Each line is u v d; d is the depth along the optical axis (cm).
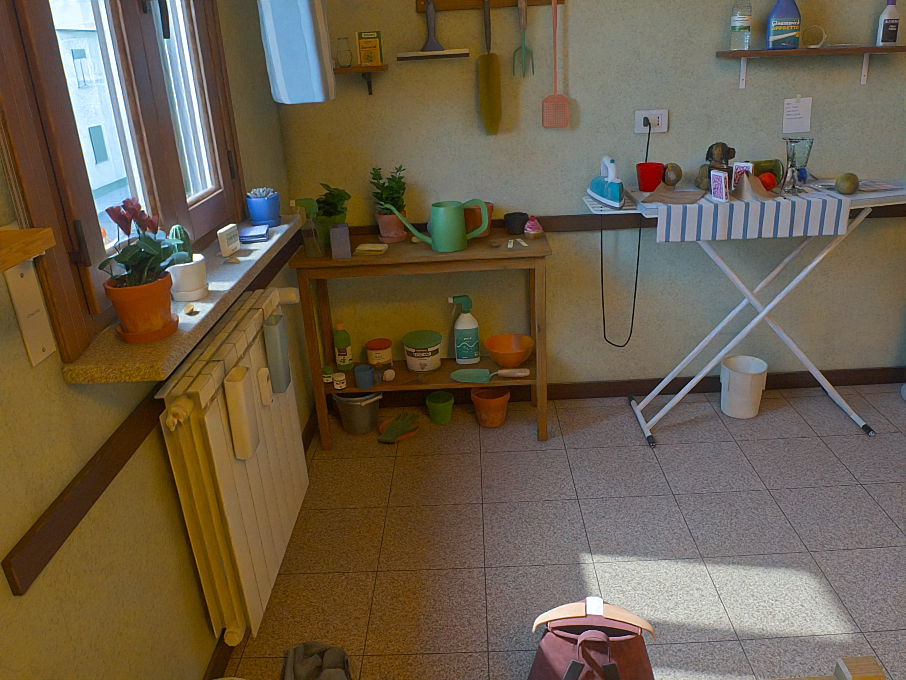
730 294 278.0
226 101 193.6
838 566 193.9
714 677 162.8
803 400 282.6
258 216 192.8
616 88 248.9
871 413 269.7
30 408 104.2
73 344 113.4
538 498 232.6
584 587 193.3
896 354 287.2
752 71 246.0
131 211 115.1
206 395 141.0
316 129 255.3
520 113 252.6
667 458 249.9
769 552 201.4
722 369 273.2
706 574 194.9
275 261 234.9
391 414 291.6
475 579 198.8
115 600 125.4
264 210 192.0
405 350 270.4
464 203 239.4
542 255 236.0
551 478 242.8
